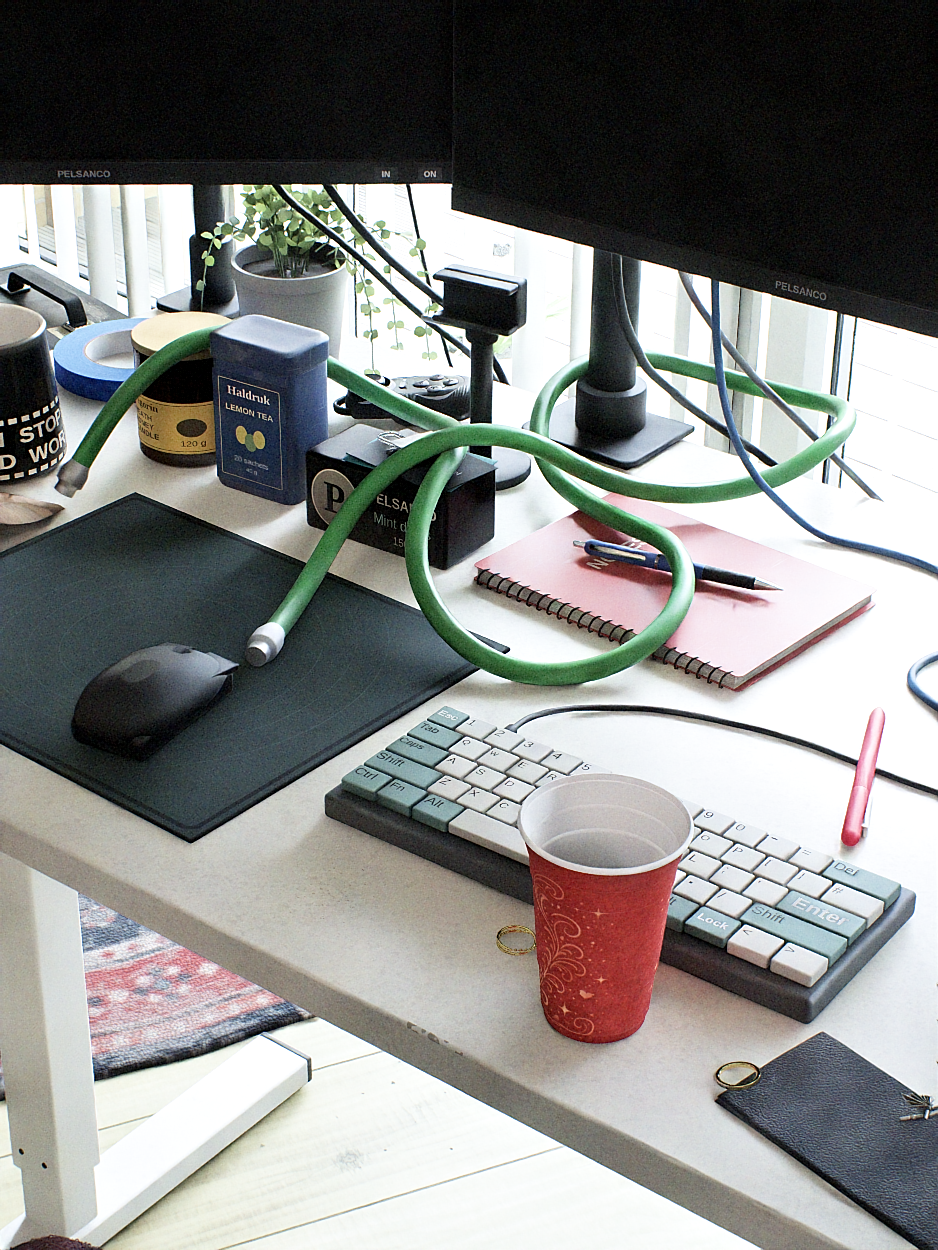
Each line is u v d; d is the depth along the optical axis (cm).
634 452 163.3
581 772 123.9
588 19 141.7
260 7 152.6
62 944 185.3
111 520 154.3
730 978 110.6
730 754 130.2
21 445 158.2
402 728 132.2
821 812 125.2
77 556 149.7
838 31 131.6
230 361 154.0
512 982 112.0
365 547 151.9
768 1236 99.3
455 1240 204.5
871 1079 105.8
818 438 157.0
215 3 152.3
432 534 148.0
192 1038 227.2
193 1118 212.8
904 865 120.9
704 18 136.6
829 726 132.9
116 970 236.5
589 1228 206.0
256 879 119.2
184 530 153.1
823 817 124.7
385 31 153.7
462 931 115.5
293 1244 203.9
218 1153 214.0
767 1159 101.4
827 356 232.2
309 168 157.9
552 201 148.8
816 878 115.6
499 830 119.0
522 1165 212.9
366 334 186.8
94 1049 225.7
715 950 111.6
